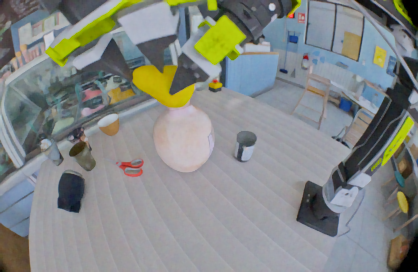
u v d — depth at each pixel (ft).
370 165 0.360
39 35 2.962
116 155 1.566
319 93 4.351
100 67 0.373
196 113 1.034
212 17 0.419
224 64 4.288
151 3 0.202
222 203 1.068
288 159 1.374
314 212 0.786
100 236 0.777
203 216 0.986
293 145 1.542
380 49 2.736
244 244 0.772
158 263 0.678
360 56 4.566
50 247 0.510
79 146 1.308
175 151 0.965
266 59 7.250
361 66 4.843
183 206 1.064
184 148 0.955
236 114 2.191
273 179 1.200
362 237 1.314
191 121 0.972
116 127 1.854
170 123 0.962
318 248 0.580
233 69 5.848
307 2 5.822
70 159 1.492
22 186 1.250
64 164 1.406
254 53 6.227
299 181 1.128
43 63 1.427
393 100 0.215
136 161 1.466
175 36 0.301
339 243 1.600
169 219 0.969
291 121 1.975
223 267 0.652
